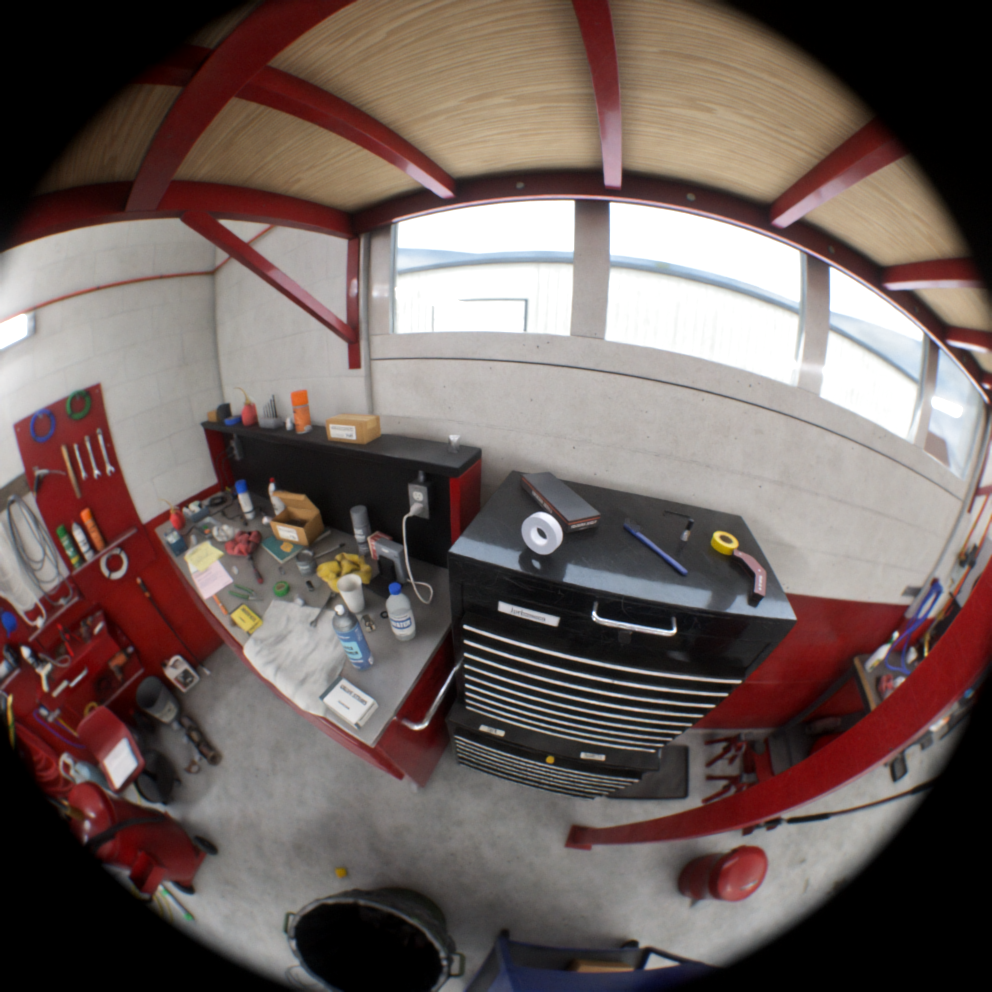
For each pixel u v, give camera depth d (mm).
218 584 859
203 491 1462
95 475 687
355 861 579
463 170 507
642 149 313
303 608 849
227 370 1363
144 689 832
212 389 1391
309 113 172
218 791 642
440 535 1028
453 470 738
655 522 617
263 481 1406
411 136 342
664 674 428
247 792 730
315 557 1080
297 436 957
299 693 579
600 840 560
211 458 1405
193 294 1032
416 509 914
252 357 1220
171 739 759
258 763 926
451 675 811
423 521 1031
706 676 400
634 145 307
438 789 1049
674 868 437
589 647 498
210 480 1506
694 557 501
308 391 1147
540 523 501
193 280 989
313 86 127
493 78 179
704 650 411
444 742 1115
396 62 123
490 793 1041
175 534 984
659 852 563
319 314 766
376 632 812
